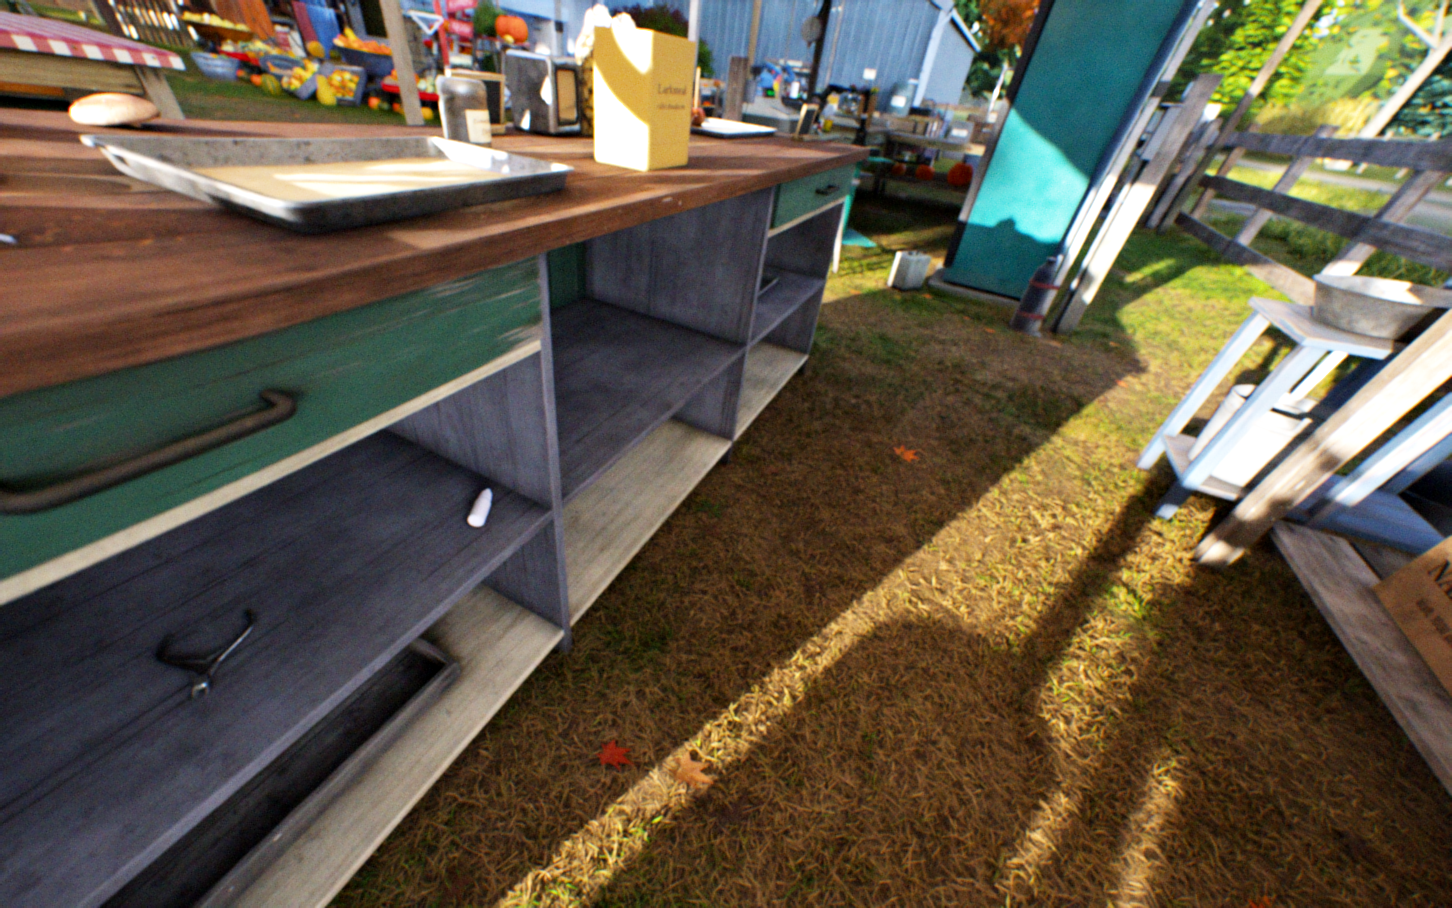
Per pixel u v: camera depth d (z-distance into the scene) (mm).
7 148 562
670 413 1210
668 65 910
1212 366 1832
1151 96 2520
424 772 861
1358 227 3861
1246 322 1750
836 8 14860
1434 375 1236
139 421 370
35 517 347
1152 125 2655
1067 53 2913
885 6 14391
